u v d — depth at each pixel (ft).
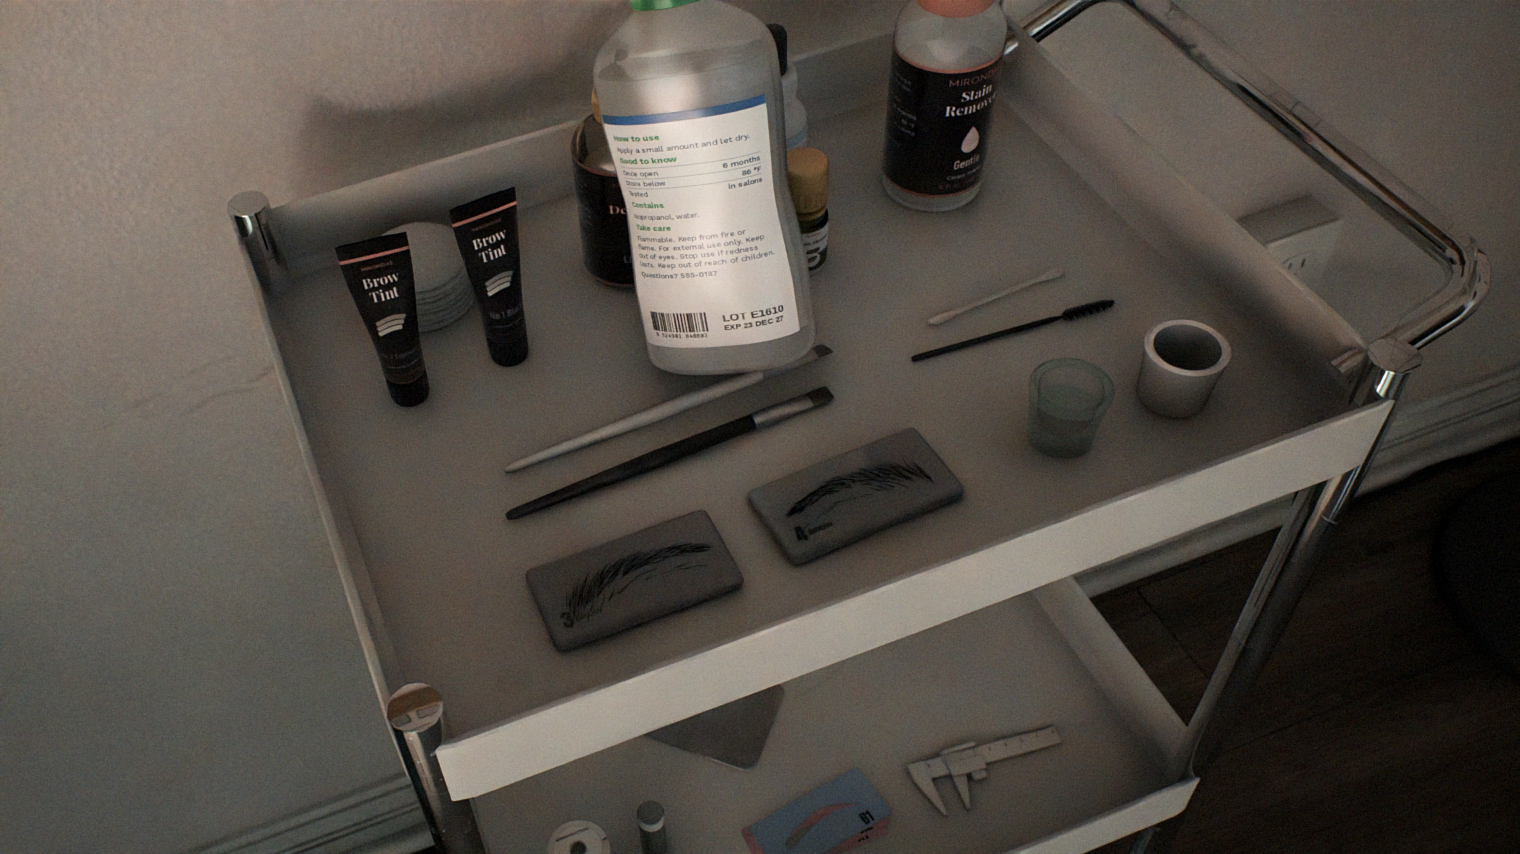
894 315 2.169
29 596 3.043
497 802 2.812
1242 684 2.341
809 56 2.431
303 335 2.252
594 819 2.770
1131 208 2.269
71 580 3.054
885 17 2.753
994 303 2.168
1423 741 4.196
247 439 2.944
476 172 2.354
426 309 2.193
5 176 2.334
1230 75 2.191
